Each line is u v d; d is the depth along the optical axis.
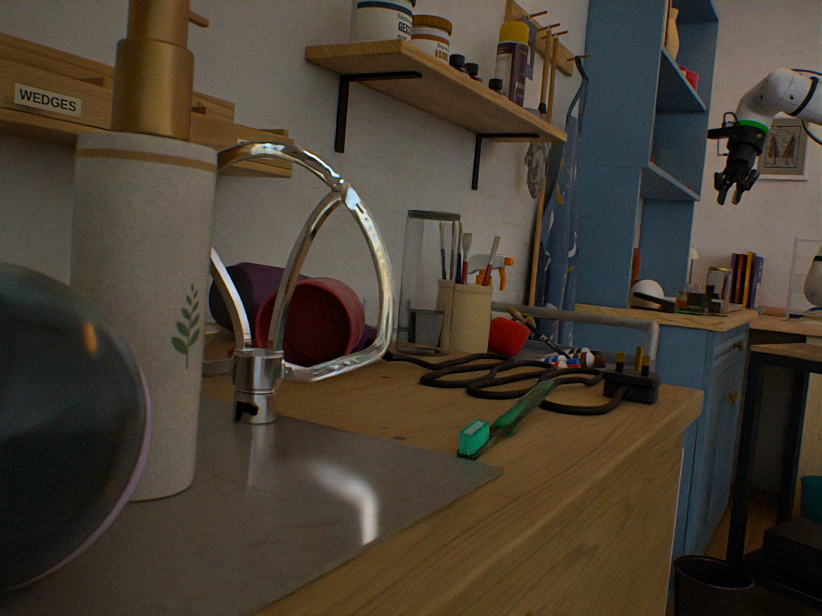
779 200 3.331
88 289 0.281
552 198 1.902
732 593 1.694
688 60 2.861
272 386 0.426
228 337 0.801
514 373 0.722
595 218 2.122
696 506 2.003
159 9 0.288
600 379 0.712
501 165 1.709
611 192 2.097
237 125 0.805
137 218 0.278
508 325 1.352
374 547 0.274
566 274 1.930
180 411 0.297
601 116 2.108
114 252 0.278
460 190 1.540
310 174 1.103
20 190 0.716
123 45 0.287
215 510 0.287
